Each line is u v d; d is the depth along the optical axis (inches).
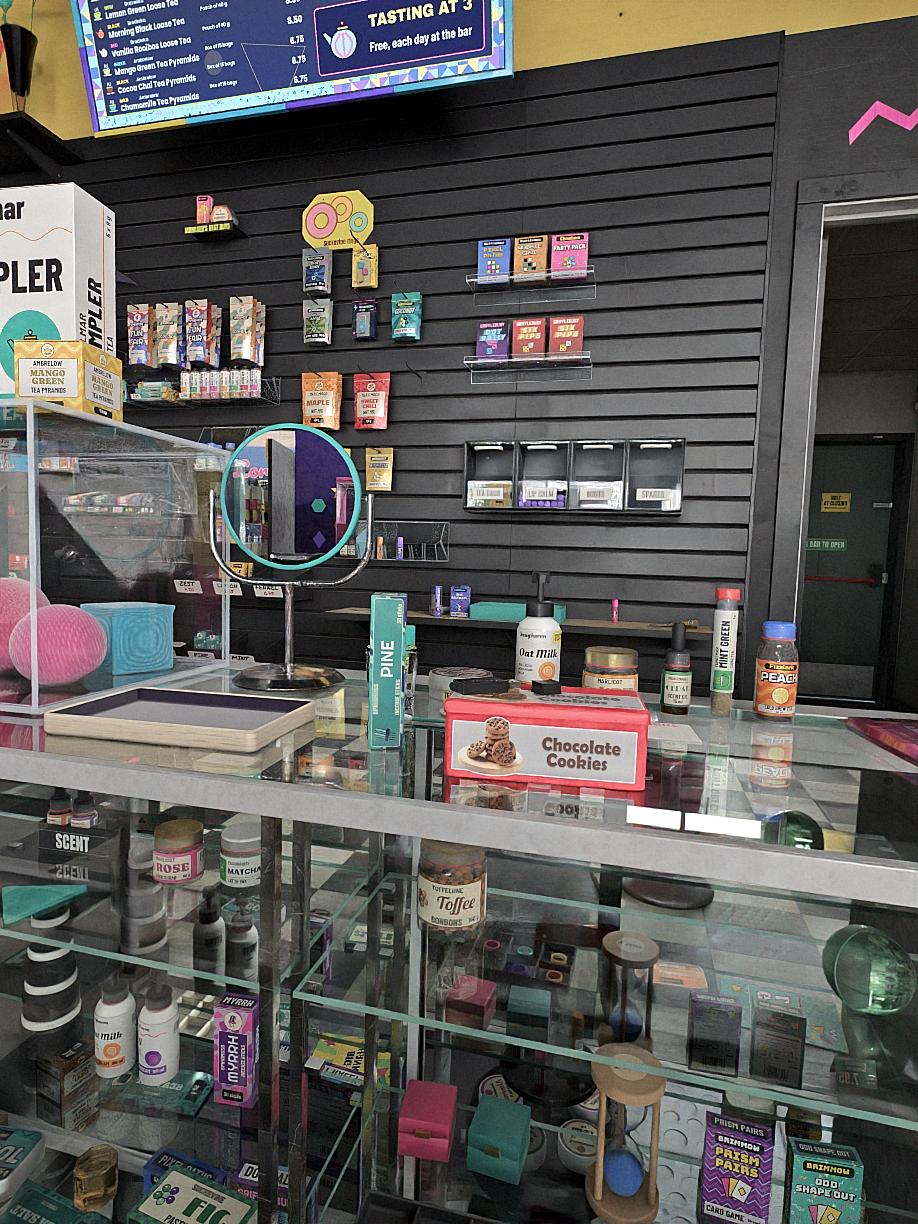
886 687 211.84
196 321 86.08
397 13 68.31
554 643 25.80
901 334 174.18
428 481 84.67
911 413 205.33
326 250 83.50
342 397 86.84
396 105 82.47
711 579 77.57
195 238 90.59
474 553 83.79
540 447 73.64
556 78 77.55
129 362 89.24
